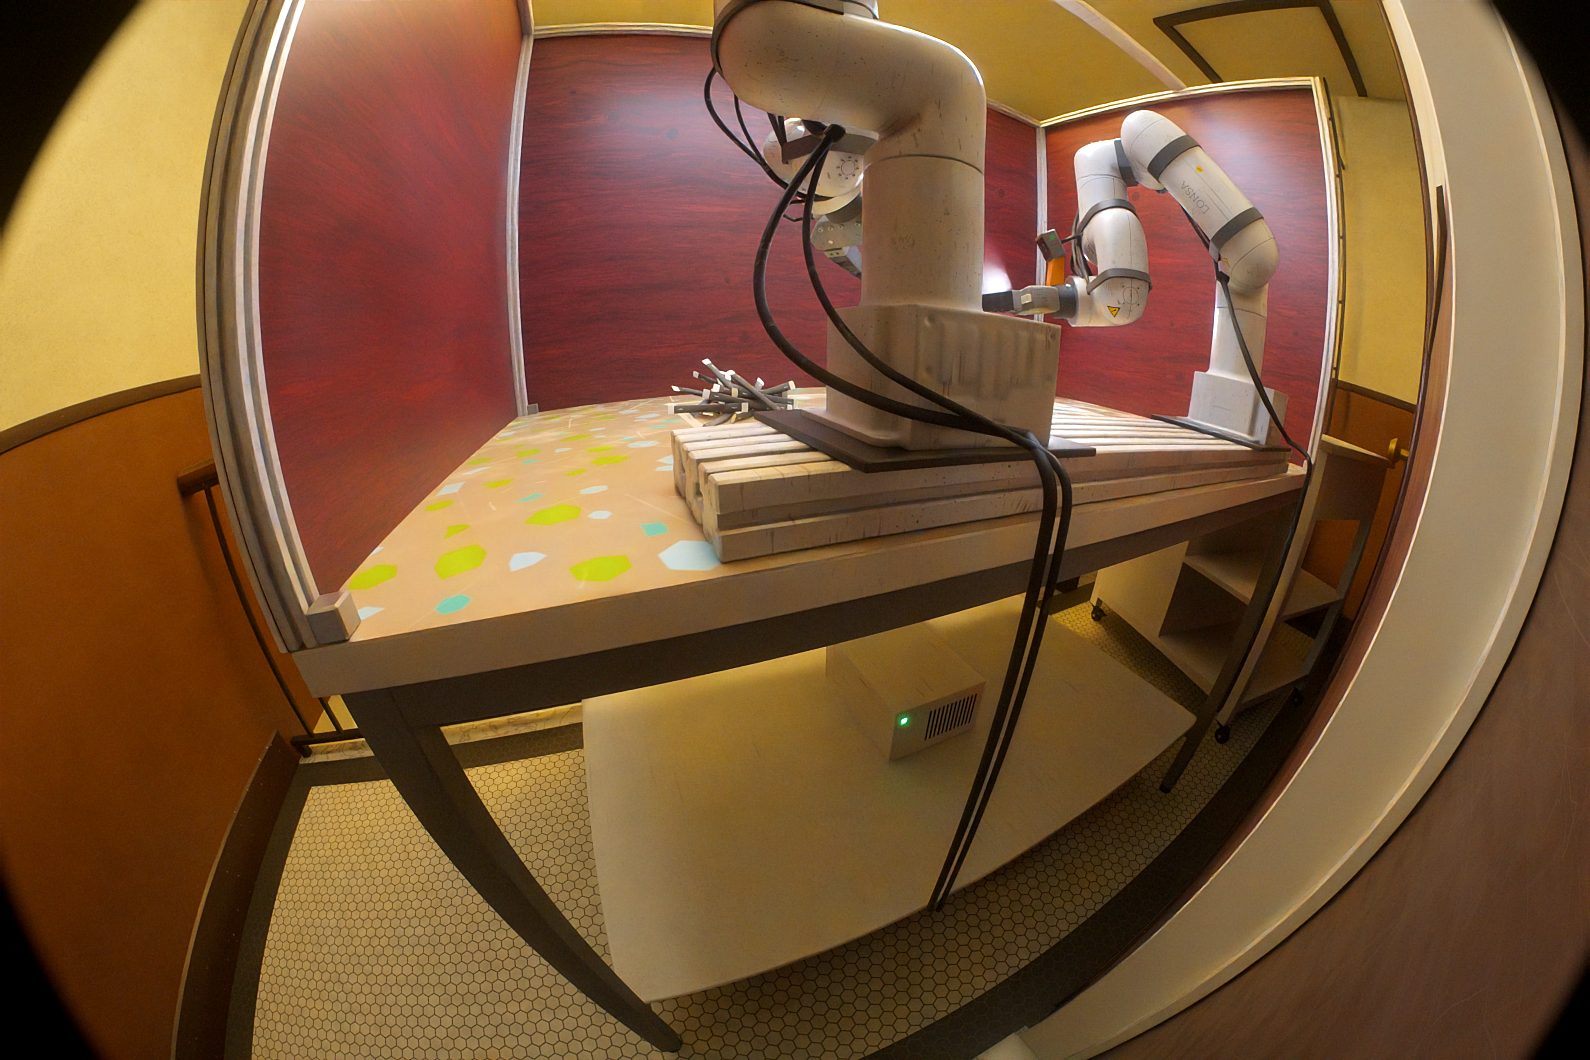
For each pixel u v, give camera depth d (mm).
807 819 769
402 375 295
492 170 499
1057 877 825
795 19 159
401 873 709
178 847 295
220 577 677
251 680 752
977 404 249
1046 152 970
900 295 261
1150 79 1288
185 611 521
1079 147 874
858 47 174
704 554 240
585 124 626
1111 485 331
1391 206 693
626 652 224
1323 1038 57
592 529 270
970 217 240
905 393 240
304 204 120
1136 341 942
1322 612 1515
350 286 194
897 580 261
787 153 371
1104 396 1071
